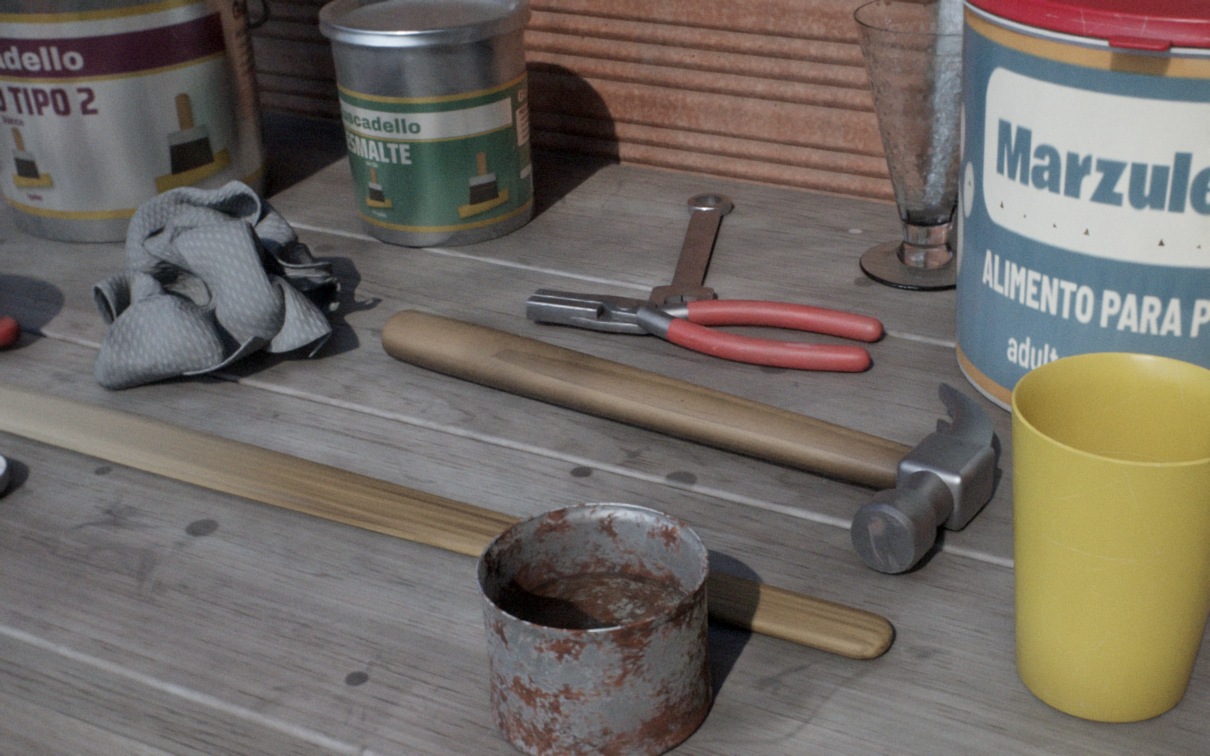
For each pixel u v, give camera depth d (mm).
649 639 475
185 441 676
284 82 1125
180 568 603
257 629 566
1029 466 476
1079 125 607
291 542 617
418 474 663
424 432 696
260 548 614
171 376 741
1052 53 603
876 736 505
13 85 865
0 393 722
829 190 963
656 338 777
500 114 871
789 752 499
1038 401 508
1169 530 461
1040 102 616
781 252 873
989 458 615
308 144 1065
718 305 778
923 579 584
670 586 535
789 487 645
